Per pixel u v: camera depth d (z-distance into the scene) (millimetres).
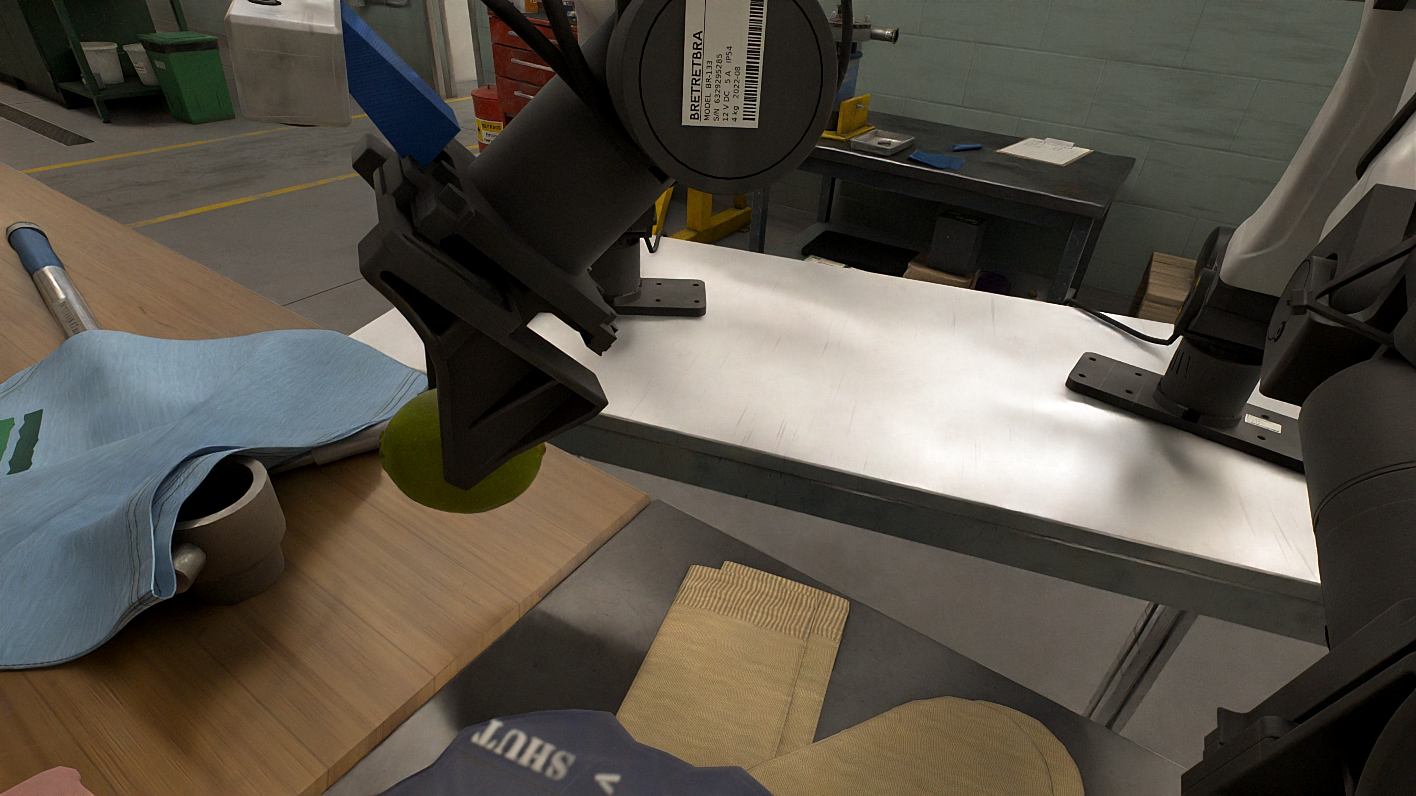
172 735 292
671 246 868
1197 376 570
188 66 4244
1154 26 2281
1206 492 522
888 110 2866
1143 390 621
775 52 177
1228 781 170
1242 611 480
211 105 4421
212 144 4059
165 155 3839
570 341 658
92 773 277
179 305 598
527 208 243
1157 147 2419
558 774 109
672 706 310
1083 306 774
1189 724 1312
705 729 301
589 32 489
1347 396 213
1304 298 224
